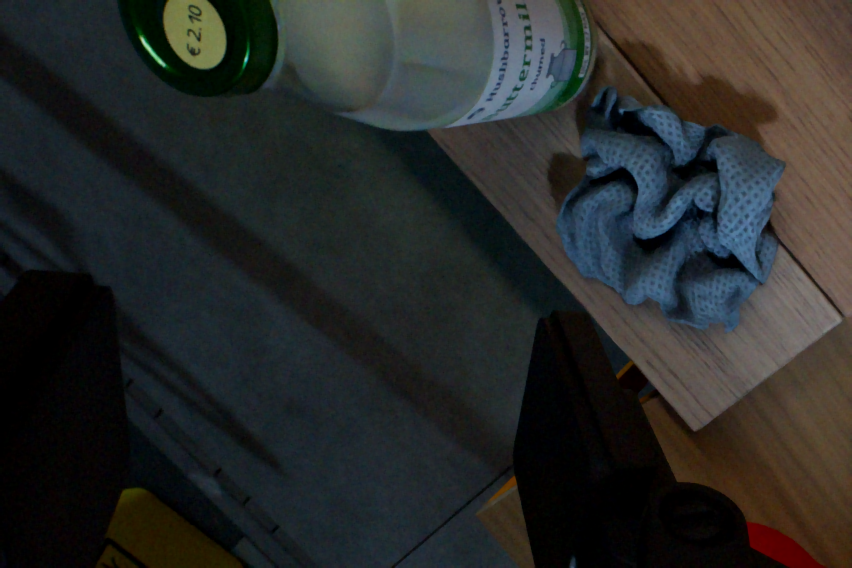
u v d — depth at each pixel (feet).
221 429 5.805
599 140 1.431
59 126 5.157
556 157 1.570
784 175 1.474
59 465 0.247
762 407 1.934
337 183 4.798
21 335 0.242
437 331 5.015
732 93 1.443
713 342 1.634
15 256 5.679
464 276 4.818
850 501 1.970
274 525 6.069
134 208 5.252
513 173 1.605
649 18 1.430
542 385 0.357
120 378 0.309
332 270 5.042
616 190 1.486
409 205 4.731
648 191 1.405
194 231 5.199
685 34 1.425
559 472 0.321
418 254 4.841
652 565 0.249
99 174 5.220
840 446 1.921
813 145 1.441
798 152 1.453
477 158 1.613
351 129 4.641
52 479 0.242
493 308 4.851
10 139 5.297
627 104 1.386
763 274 1.448
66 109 5.093
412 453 5.438
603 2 1.440
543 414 0.352
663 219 1.430
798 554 2.028
